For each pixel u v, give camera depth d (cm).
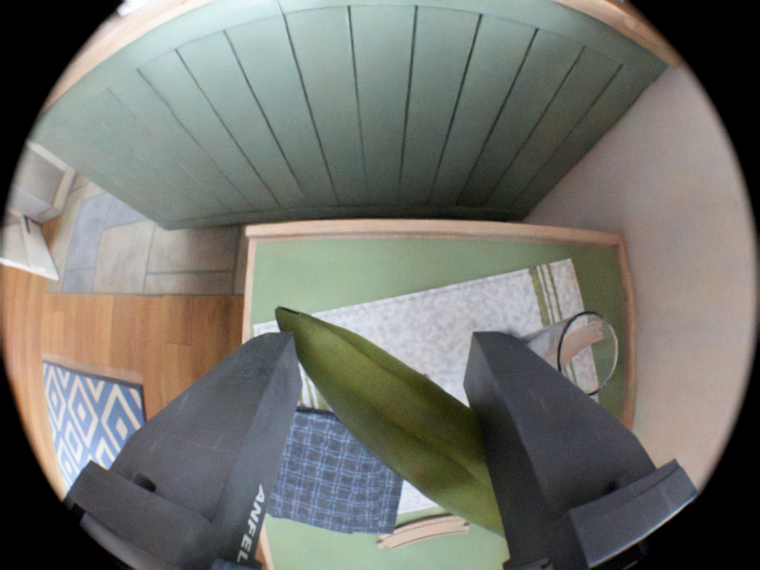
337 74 36.9
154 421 5.5
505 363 8.1
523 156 56.2
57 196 105.1
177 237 105.0
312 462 34.5
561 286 41.7
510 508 5.1
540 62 30.1
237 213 85.4
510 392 6.9
